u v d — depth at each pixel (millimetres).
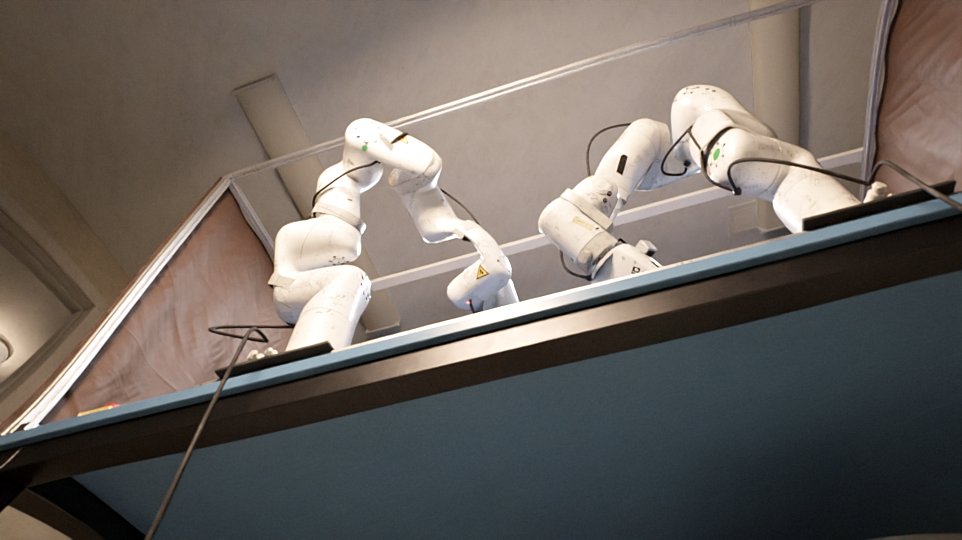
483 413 774
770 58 1969
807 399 770
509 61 2027
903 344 713
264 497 882
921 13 1286
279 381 729
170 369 1215
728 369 731
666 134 1121
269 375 732
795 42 1935
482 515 921
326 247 1031
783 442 825
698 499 907
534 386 744
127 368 1084
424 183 1095
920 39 1288
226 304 1465
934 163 1325
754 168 853
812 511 943
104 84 2034
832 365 732
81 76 2016
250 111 2053
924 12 1279
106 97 2062
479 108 2126
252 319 1580
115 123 2123
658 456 837
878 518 964
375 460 830
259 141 2187
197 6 1887
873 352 720
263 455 819
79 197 2306
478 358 651
